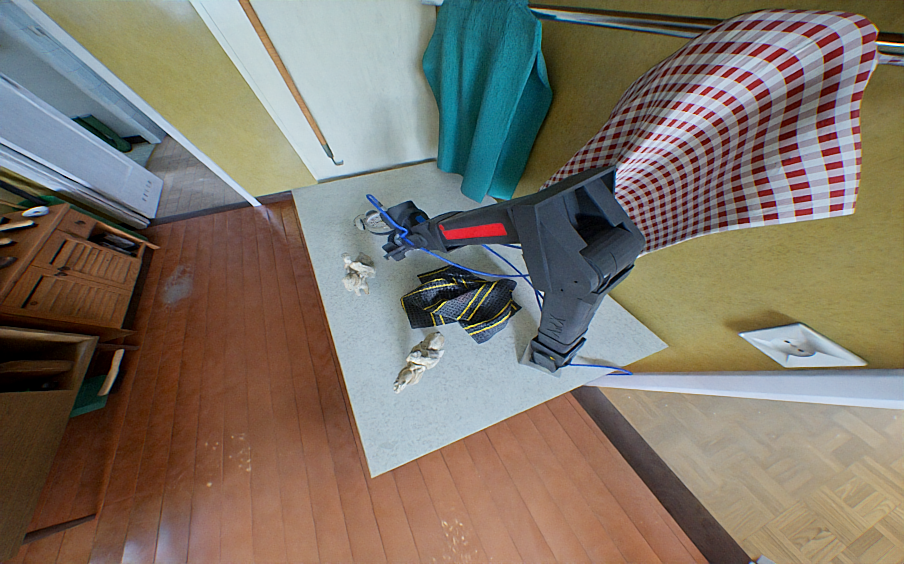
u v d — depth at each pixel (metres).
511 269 0.633
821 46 0.174
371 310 0.564
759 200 0.216
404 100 0.814
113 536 0.845
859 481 0.895
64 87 2.357
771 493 0.879
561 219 0.165
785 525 0.829
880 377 0.274
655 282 0.474
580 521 0.845
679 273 0.425
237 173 1.784
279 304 1.431
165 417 1.073
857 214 0.243
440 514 0.863
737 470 0.921
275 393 1.125
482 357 0.490
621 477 0.915
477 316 0.528
